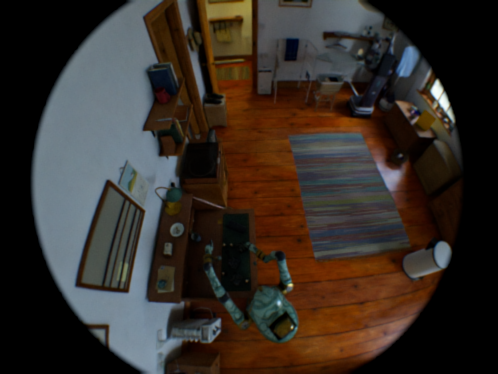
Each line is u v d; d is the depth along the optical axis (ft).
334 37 10.436
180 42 6.984
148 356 3.565
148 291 4.074
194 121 10.375
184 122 5.670
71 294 2.025
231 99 12.913
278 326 3.288
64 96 2.087
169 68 4.553
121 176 3.399
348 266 7.195
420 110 9.845
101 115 2.884
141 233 4.029
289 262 7.384
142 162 4.209
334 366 5.392
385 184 9.077
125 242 3.372
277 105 12.439
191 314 6.343
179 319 5.663
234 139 10.921
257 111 12.163
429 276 6.658
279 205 8.677
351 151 10.219
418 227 7.836
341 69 10.500
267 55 11.528
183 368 4.115
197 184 6.396
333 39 10.595
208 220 5.778
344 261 7.304
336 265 7.242
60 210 2.080
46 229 1.818
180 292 3.954
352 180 9.244
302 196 8.875
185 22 7.172
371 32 9.972
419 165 9.090
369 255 7.355
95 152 2.767
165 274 4.137
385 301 6.402
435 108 8.804
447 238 6.889
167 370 4.058
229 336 6.104
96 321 2.370
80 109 2.421
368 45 10.722
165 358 4.319
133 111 3.843
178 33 6.681
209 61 9.343
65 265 2.042
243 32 13.864
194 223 5.739
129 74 3.629
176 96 4.821
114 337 2.676
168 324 4.854
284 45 11.014
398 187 8.970
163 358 4.044
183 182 6.446
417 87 9.760
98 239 2.690
